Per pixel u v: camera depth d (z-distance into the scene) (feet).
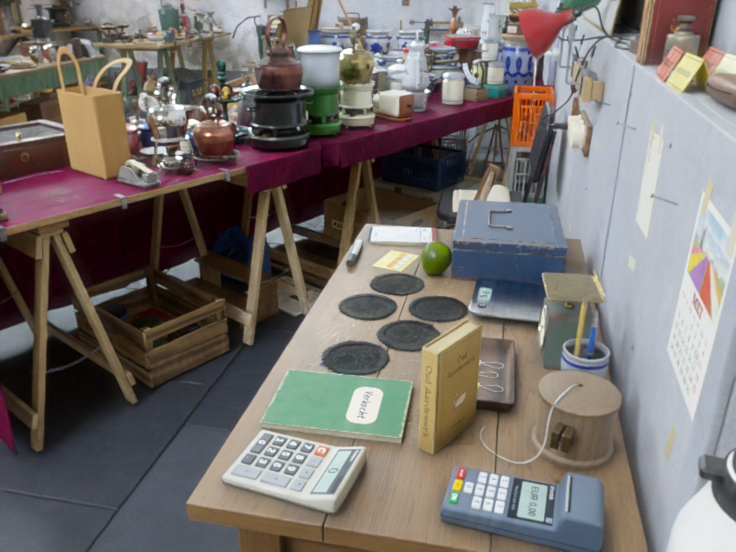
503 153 18.681
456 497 2.668
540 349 3.897
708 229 2.364
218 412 7.553
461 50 13.664
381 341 4.007
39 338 6.571
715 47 3.842
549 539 2.532
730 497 1.627
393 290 4.648
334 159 8.929
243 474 2.851
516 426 3.248
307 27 17.703
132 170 6.963
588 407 2.873
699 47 3.910
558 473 2.941
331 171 13.111
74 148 7.404
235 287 10.597
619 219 4.194
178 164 7.430
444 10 24.892
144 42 21.684
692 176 2.636
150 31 23.740
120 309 8.712
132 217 9.974
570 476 2.671
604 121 5.260
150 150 8.213
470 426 3.248
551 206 5.416
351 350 3.898
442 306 4.421
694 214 2.562
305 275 10.767
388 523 2.671
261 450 3.001
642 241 3.457
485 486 2.736
